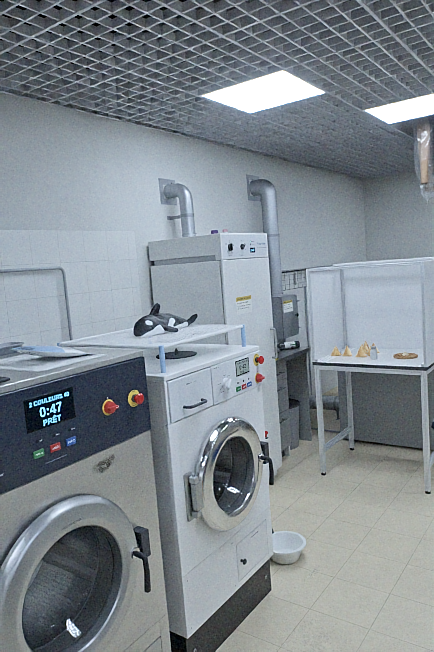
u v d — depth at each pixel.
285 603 2.666
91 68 2.713
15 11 2.129
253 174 5.110
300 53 2.757
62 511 1.603
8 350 2.122
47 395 1.608
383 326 4.414
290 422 4.767
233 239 3.624
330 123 4.246
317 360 4.086
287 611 2.604
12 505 1.520
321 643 2.370
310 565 2.979
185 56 2.692
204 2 2.129
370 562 2.962
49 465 1.616
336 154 5.515
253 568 2.593
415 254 7.229
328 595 2.702
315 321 4.148
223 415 2.381
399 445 4.643
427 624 2.438
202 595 2.257
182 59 2.688
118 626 1.786
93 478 1.765
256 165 5.155
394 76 3.226
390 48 2.783
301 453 4.706
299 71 3.065
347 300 4.564
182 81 3.005
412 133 4.951
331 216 6.618
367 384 4.734
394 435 4.656
